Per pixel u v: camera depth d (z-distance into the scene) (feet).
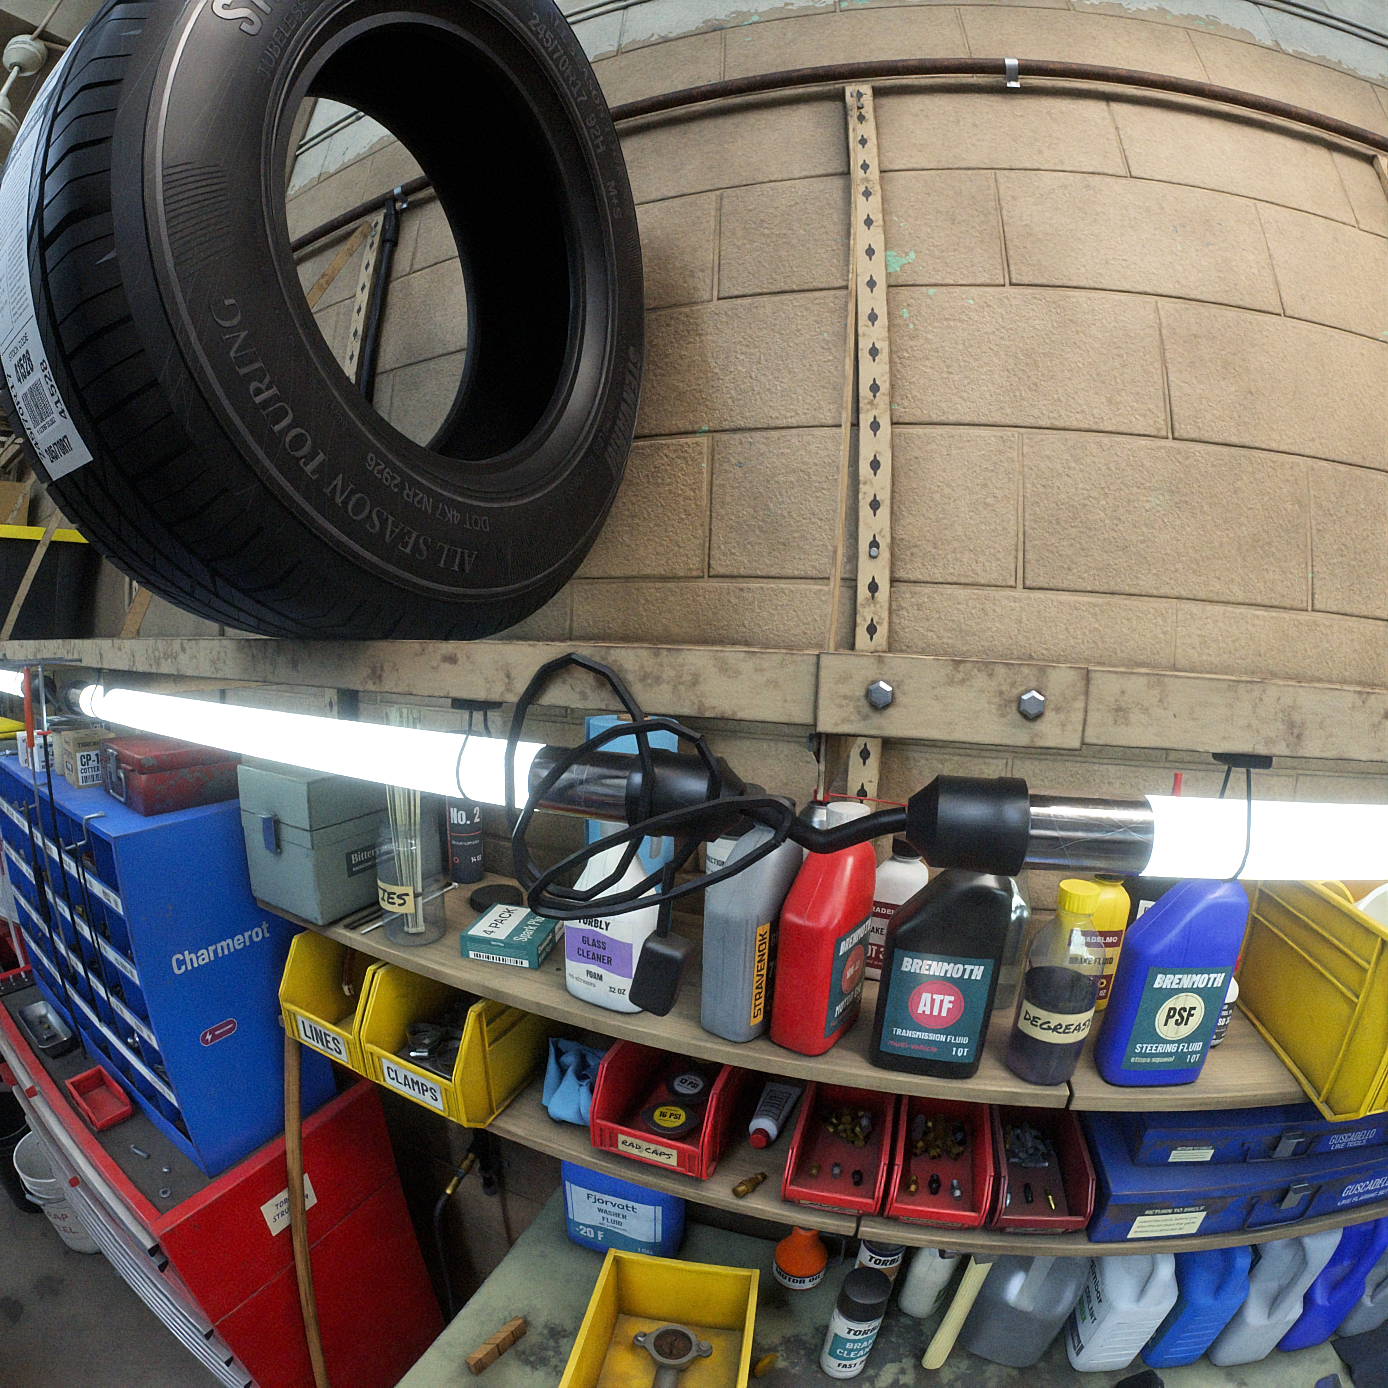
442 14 1.118
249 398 0.932
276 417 0.998
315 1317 2.168
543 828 3.102
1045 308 2.155
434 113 1.924
